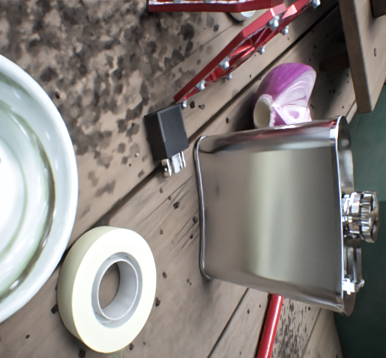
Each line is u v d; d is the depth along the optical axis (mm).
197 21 263
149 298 197
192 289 254
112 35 203
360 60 368
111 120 203
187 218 251
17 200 153
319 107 442
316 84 436
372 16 392
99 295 195
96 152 194
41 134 156
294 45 395
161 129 211
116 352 186
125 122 210
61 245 154
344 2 351
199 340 259
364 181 390
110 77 203
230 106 296
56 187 160
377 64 405
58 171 160
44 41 173
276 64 358
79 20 187
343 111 511
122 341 183
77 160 186
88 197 191
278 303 327
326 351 446
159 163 232
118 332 181
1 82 142
